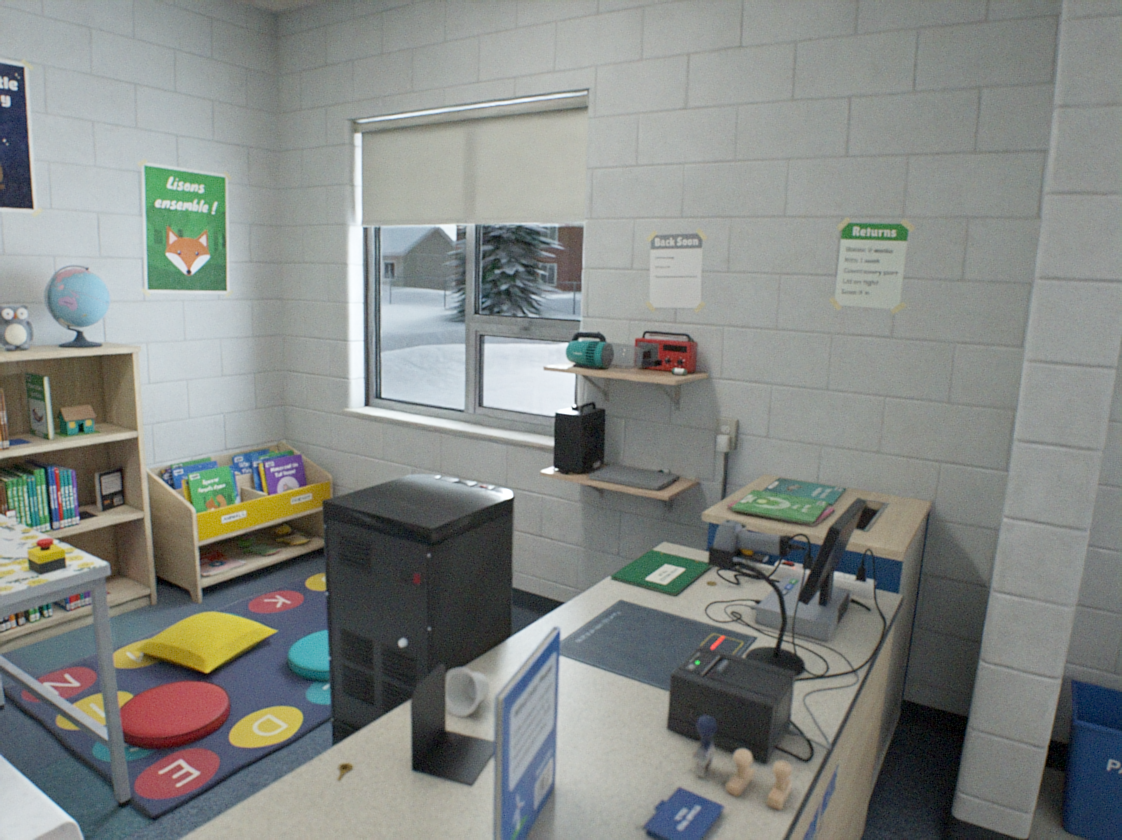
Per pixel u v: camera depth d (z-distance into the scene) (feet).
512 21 10.287
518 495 11.361
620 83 9.560
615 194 9.820
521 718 3.238
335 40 12.134
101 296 10.083
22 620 9.705
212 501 11.837
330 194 12.659
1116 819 6.610
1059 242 5.663
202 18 11.674
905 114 7.853
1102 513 7.372
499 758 3.089
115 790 6.837
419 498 5.505
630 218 9.766
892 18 7.777
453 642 5.221
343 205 12.526
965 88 7.522
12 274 9.916
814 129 8.377
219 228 12.465
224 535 11.575
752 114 8.725
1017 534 6.102
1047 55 7.079
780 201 8.698
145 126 11.178
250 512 11.933
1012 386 7.671
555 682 3.661
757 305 9.018
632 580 6.496
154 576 11.167
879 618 5.935
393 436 12.618
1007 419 7.738
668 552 7.303
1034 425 5.931
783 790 3.733
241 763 7.588
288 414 14.044
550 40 10.013
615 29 9.490
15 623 9.634
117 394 10.883
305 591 11.934
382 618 5.228
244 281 13.016
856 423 8.584
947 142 7.677
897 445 8.373
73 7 10.047
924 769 7.899
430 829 3.474
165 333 11.917
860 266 8.318
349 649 5.452
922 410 8.181
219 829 3.390
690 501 9.850
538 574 11.366
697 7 8.885
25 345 9.546
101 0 10.346
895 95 7.878
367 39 11.758
